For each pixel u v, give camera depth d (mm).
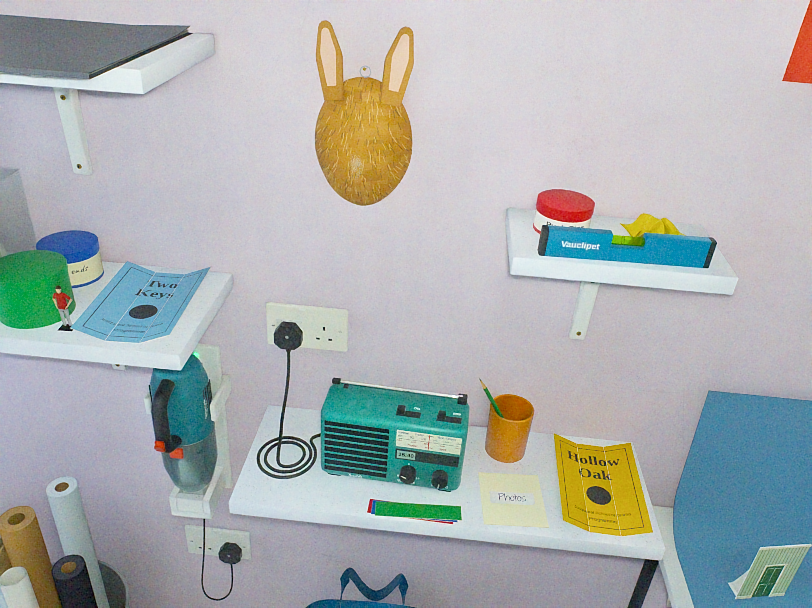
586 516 1104
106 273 1132
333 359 1234
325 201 1077
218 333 1227
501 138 1002
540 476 1179
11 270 969
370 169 988
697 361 1170
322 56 943
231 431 1346
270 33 954
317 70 974
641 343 1161
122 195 1102
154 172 1077
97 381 1310
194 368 1162
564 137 993
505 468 1191
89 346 951
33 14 969
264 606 1626
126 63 769
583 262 906
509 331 1171
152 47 852
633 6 897
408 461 1102
